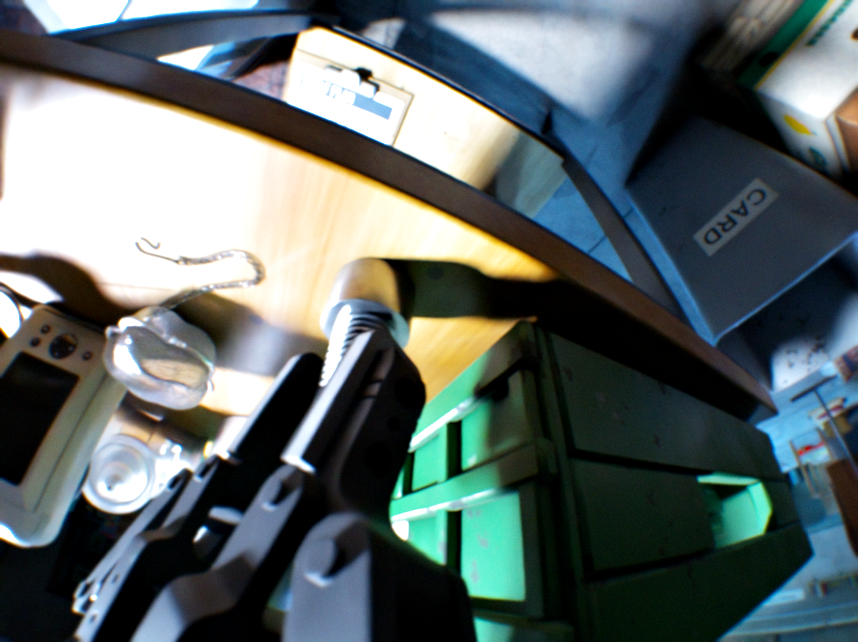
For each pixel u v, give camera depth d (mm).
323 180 84
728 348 511
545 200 655
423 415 153
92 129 65
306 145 80
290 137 79
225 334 143
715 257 486
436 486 117
